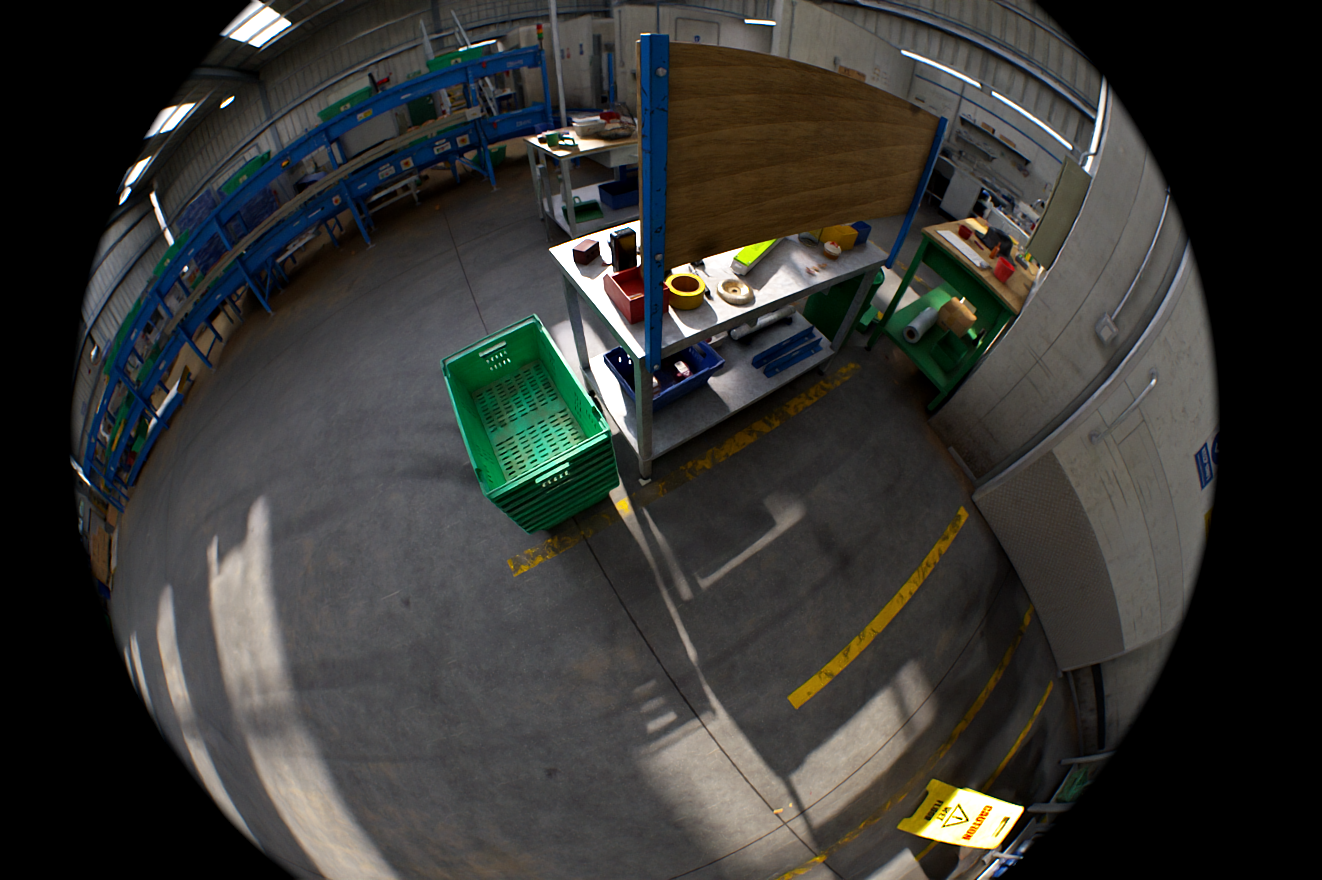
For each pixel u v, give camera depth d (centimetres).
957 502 140.1
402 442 162.9
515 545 137.6
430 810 67.2
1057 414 84.5
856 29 187.0
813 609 121.5
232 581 105.8
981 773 53.7
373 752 78.4
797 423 166.9
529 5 515.7
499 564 133.1
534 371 137.1
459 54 186.4
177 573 87.8
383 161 233.1
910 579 123.1
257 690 73.1
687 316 90.7
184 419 177.1
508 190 327.7
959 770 61.7
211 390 197.1
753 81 38.8
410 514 142.8
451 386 111.8
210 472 145.1
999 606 106.4
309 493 144.8
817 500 146.1
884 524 138.0
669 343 85.6
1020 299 99.3
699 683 109.0
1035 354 88.9
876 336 182.4
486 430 123.3
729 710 102.5
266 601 106.6
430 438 164.2
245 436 164.6
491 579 129.6
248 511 133.7
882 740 85.4
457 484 151.4
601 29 501.9
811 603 122.9
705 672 111.2
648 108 36.3
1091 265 45.0
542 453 118.4
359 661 102.8
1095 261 42.1
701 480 152.6
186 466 144.8
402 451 160.2
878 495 145.6
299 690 84.8
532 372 136.9
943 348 167.9
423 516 142.6
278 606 107.2
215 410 180.9
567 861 61.4
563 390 125.7
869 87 44.6
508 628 119.4
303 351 208.4
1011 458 115.5
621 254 93.2
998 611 105.2
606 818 76.7
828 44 207.9
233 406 181.8
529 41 464.2
